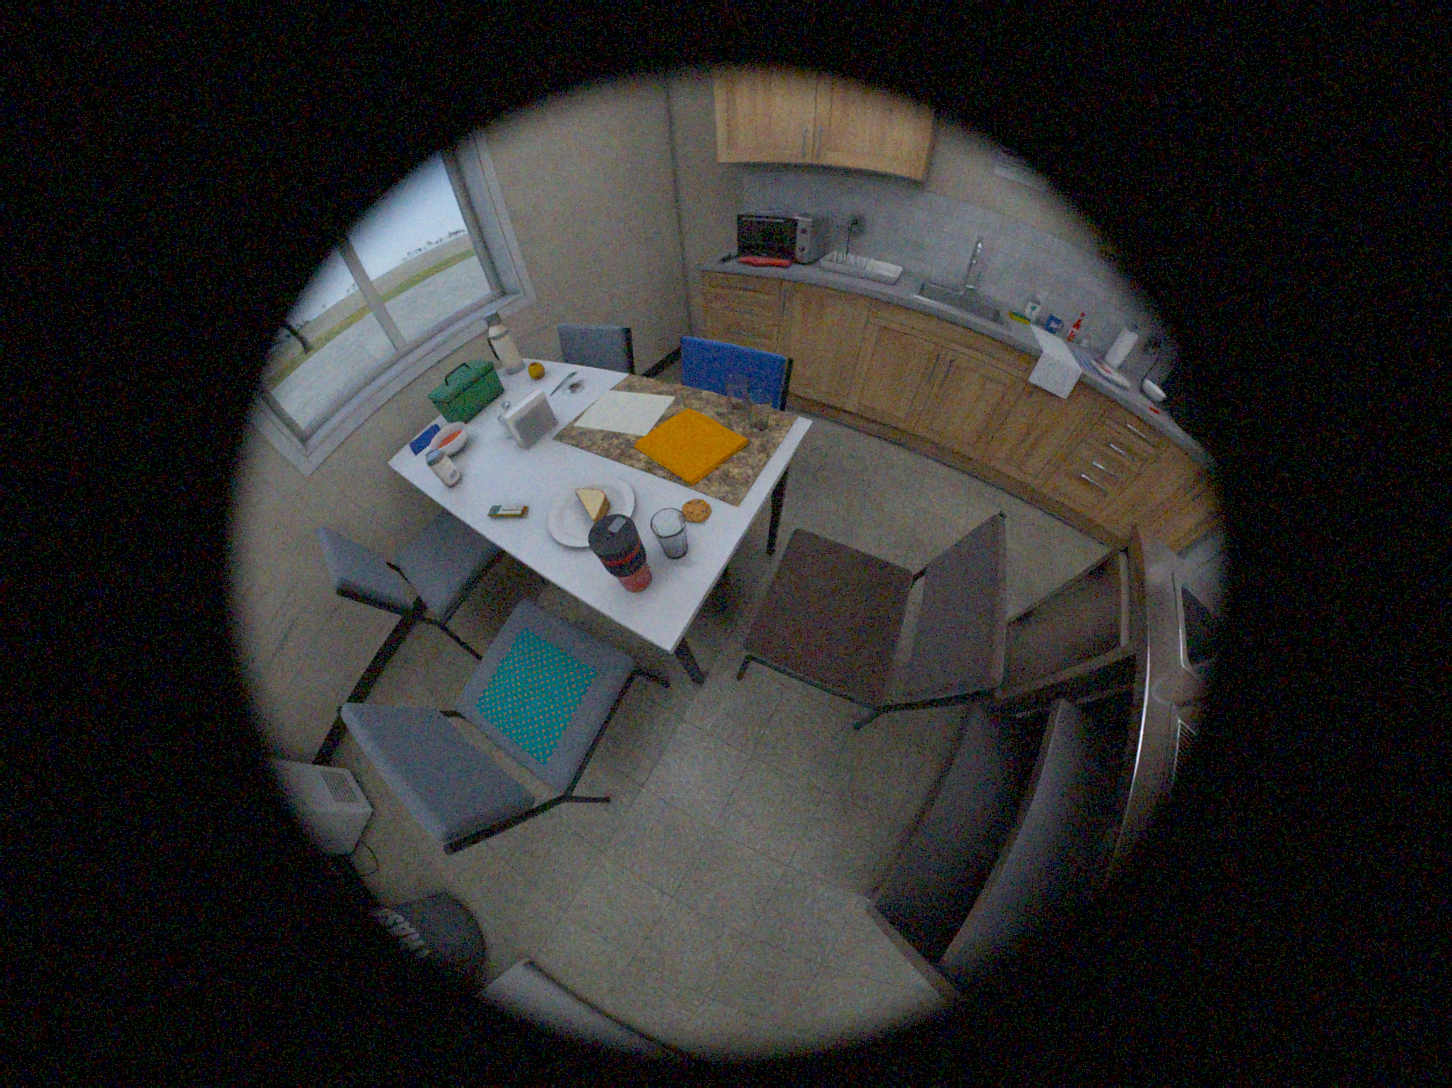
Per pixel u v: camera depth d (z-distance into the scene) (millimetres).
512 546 771
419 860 866
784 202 1460
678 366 2556
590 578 717
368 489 1024
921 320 1309
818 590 975
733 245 1830
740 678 1268
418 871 839
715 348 1100
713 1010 650
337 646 1043
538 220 1079
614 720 1231
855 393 1823
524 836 983
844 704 1237
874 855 938
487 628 1436
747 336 1850
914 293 1284
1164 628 421
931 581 846
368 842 857
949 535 1627
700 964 756
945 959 410
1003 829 785
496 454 966
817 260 1569
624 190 1324
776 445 912
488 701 820
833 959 742
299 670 865
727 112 930
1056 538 1599
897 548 1595
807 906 861
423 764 492
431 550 1104
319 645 954
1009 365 1222
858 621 921
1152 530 1227
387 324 881
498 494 868
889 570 1000
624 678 874
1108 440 1136
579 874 924
